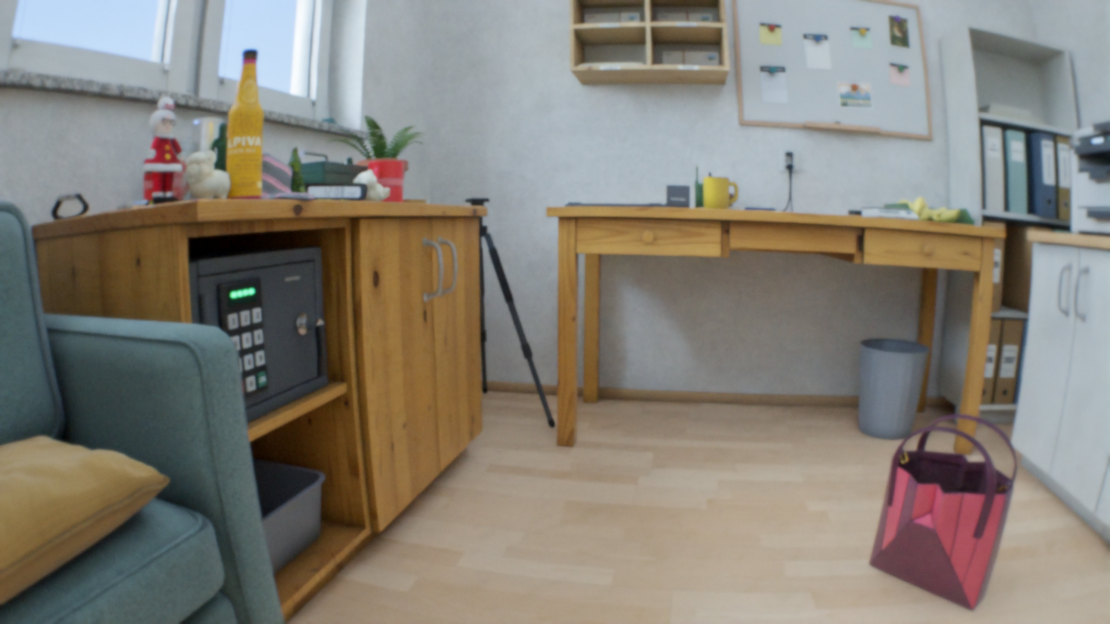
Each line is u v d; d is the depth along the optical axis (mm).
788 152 2159
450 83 2468
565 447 1953
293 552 1049
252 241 1171
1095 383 1045
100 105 908
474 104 2459
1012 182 1732
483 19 2394
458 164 2512
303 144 1643
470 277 1746
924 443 1103
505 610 1074
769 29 2113
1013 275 1900
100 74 987
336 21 1916
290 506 1033
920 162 2069
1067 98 1613
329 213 977
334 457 1198
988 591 921
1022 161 1706
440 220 1514
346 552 1122
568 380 1919
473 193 2516
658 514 1469
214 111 1237
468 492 1610
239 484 604
